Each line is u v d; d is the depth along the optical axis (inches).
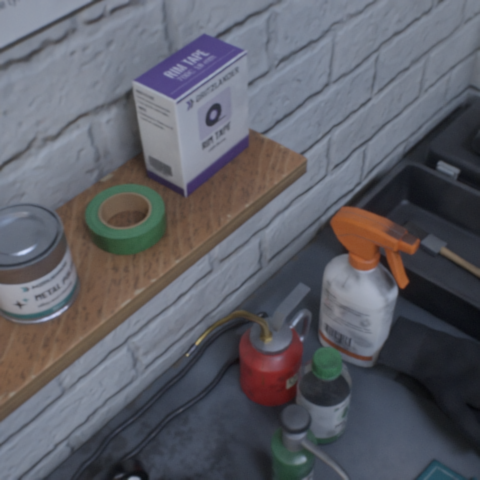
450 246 39.80
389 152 43.32
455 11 40.50
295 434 25.77
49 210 20.17
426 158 41.97
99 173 24.63
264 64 28.80
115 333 30.29
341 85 34.49
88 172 24.19
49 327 20.46
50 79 21.01
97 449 32.35
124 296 21.14
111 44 22.13
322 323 34.54
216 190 24.09
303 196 37.32
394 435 32.38
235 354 35.56
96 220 22.28
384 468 31.34
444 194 40.11
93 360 30.06
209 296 34.91
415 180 40.95
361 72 35.41
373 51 35.29
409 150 45.68
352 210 29.67
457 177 41.10
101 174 24.73
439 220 41.15
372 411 33.23
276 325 31.56
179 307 33.28
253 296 37.99
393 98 39.86
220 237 23.19
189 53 22.64
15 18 18.53
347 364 34.98
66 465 31.88
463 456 31.61
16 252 19.23
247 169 24.76
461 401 31.39
